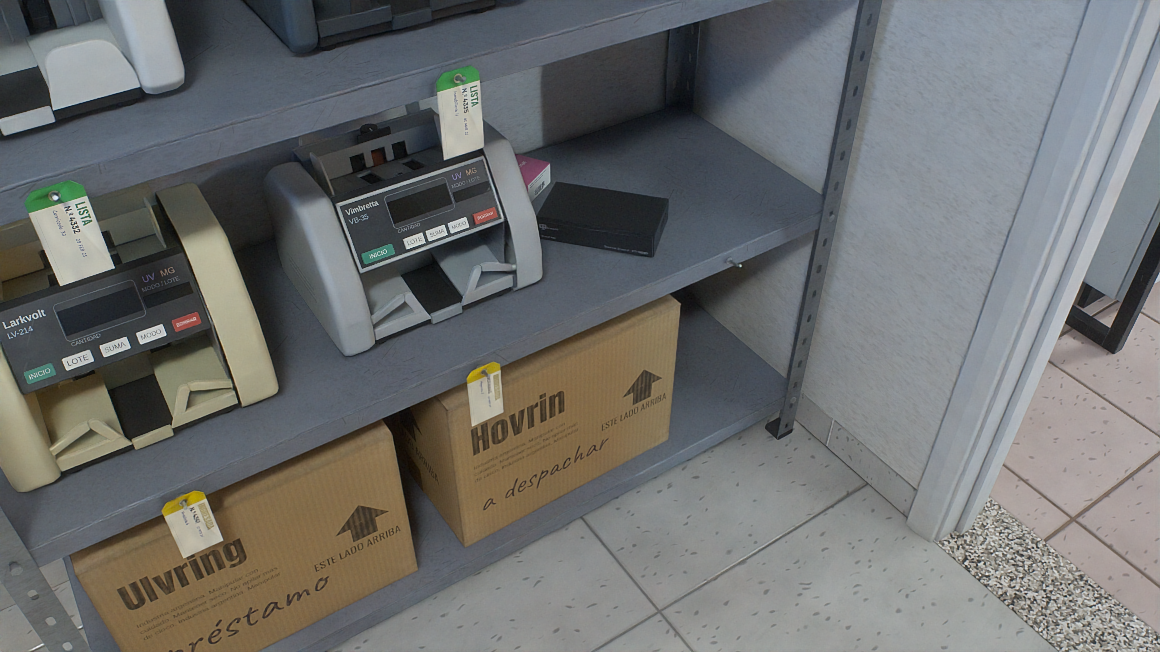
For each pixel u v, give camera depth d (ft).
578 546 4.989
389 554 4.252
